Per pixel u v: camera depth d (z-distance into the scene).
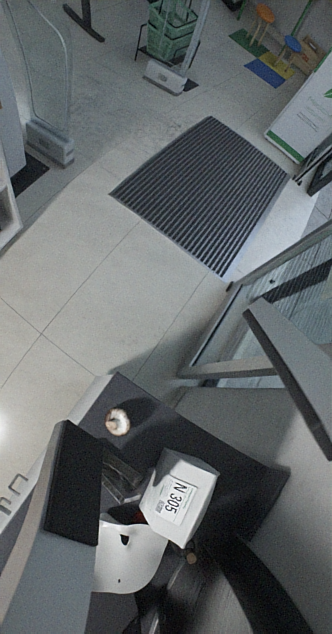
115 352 1.394
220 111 2.163
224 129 2.089
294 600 0.306
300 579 0.312
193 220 1.730
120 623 0.351
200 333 1.557
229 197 1.875
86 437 0.071
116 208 1.597
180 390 1.426
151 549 0.385
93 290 1.439
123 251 1.543
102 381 0.643
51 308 1.350
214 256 1.707
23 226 1.401
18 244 1.370
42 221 1.442
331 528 0.321
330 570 0.294
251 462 0.516
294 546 0.344
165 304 1.539
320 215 2.169
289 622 0.297
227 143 2.041
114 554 0.382
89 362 1.343
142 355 1.431
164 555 0.413
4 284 1.299
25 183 1.449
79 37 1.954
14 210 1.152
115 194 1.614
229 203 1.861
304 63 3.027
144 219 1.630
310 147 2.016
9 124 1.055
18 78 1.641
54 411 1.229
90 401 0.556
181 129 1.940
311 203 2.171
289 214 2.032
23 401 1.193
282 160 2.215
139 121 1.843
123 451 0.454
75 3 2.049
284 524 0.387
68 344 1.333
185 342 1.518
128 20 2.237
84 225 1.511
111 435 0.456
